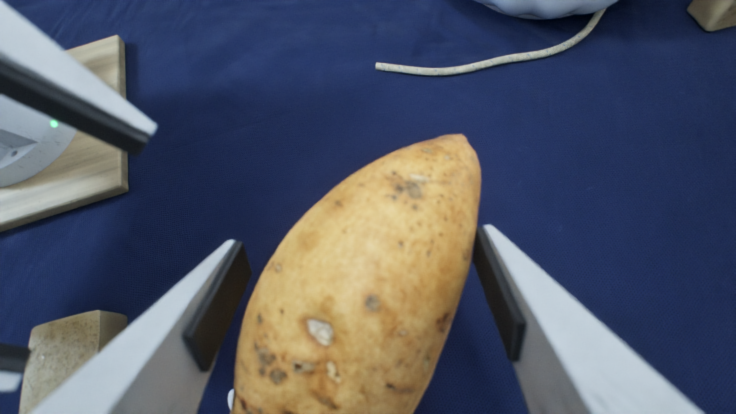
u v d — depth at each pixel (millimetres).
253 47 403
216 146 354
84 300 306
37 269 322
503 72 352
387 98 355
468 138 327
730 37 340
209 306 79
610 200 290
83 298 306
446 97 348
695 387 235
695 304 254
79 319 265
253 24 418
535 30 369
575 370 52
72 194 334
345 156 334
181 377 70
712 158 295
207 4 441
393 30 390
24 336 299
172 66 405
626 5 369
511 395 245
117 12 454
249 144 351
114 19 449
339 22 404
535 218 291
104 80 389
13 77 57
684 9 359
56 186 340
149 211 333
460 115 338
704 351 243
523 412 240
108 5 462
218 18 429
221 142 356
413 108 347
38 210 331
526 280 72
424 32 384
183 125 370
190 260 309
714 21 333
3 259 330
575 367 53
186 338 72
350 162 331
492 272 81
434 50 373
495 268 80
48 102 62
